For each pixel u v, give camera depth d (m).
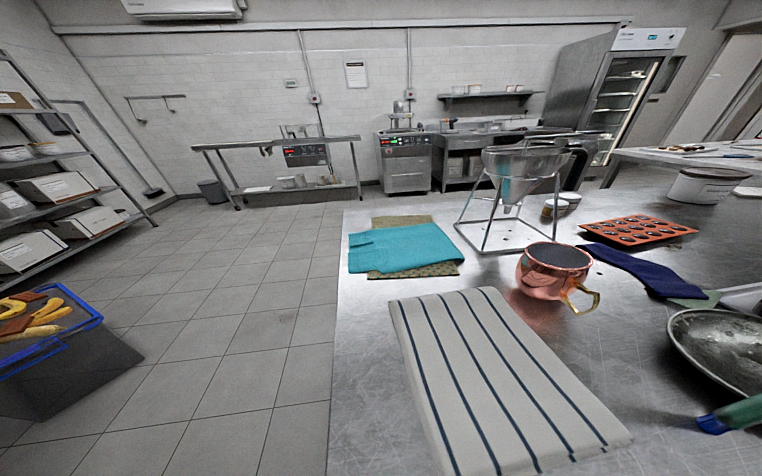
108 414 0.975
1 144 1.868
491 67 3.003
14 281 1.572
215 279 1.763
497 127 2.870
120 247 2.287
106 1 2.281
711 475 0.206
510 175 0.452
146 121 2.915
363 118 3.190
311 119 3.122
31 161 1.749
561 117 3.106
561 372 0.286
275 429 0.903
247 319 1.400
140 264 1.996
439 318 0.367
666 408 0.252
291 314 1.420
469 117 3.349
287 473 0.790
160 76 2.668
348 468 0.221
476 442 0.229
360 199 3.135
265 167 3.437
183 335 1.317
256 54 2.651
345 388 0.285
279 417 0.938
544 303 0.392
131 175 2.889
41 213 1.757
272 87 2.856
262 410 0.963
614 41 2.372
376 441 0.238
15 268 1.595
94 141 2.540
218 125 3.035
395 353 0.323
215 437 0.889
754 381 0.270
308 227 2.500
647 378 0.280
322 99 2.996
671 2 2.818
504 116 3.398
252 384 1.059
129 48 2.502
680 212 0.674
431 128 3.354
